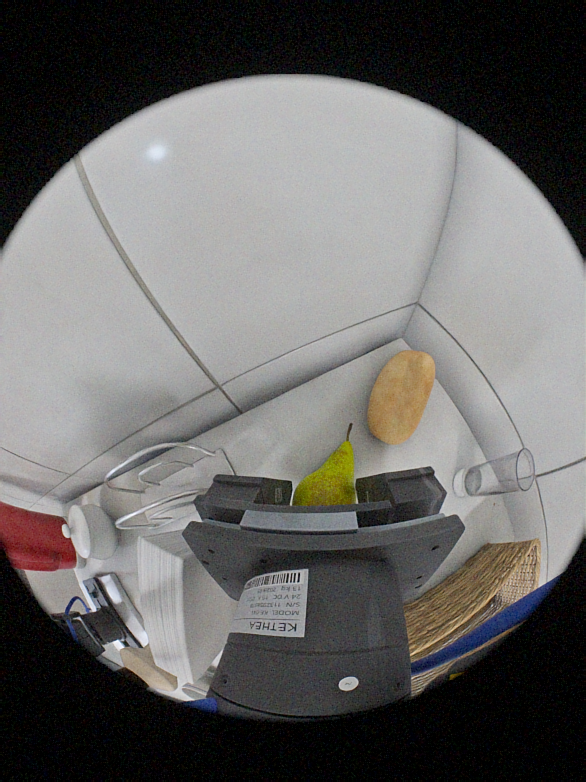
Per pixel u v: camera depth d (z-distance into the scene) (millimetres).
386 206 94
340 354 257
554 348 61
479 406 191
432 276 177
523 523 108
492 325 131
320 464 210
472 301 143
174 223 65
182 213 62
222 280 110
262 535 55
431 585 123
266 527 58
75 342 78
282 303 149
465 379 202
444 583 114
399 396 182
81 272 52
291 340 192
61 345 70
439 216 106
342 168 63
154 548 77
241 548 52
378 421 184
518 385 120
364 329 232
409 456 200
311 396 245
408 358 203
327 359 253
